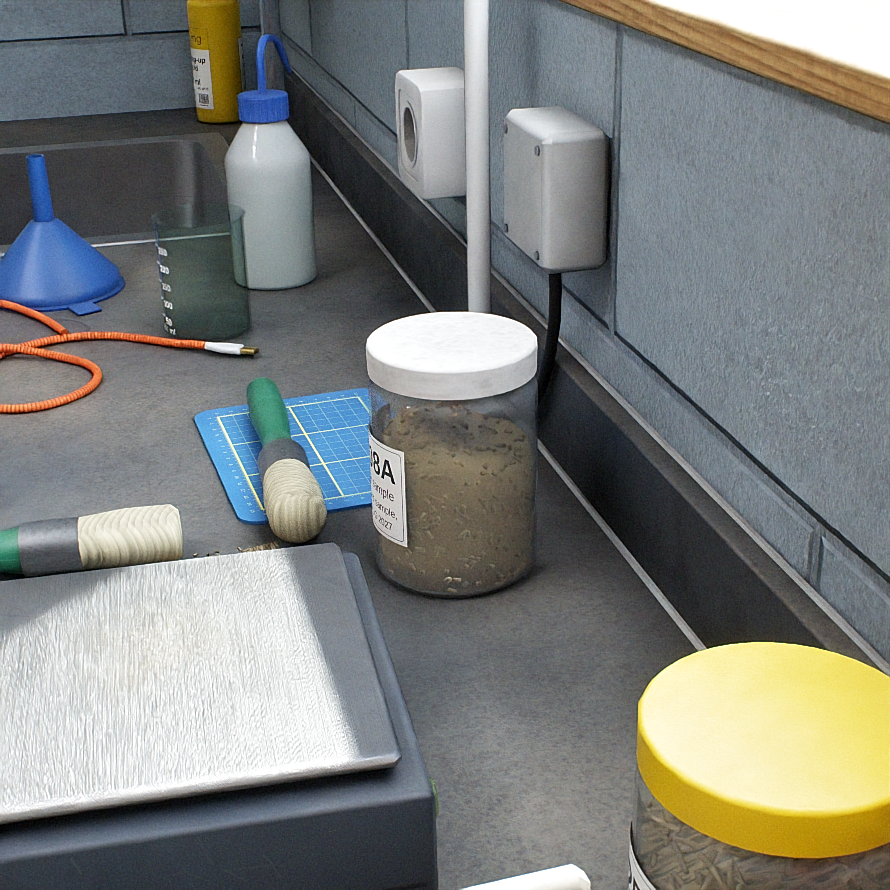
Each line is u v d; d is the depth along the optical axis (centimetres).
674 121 71.5
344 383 105.1
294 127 180.6
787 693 45.0
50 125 190.9
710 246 69.3
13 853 49.7
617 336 83.2
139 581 64.2
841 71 53.4
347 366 108.2
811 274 59.9
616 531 82.1
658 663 70.6
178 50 196.5
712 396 71.3
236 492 88.5
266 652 58.6
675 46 70.3
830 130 56.9
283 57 124.8
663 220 74.5
